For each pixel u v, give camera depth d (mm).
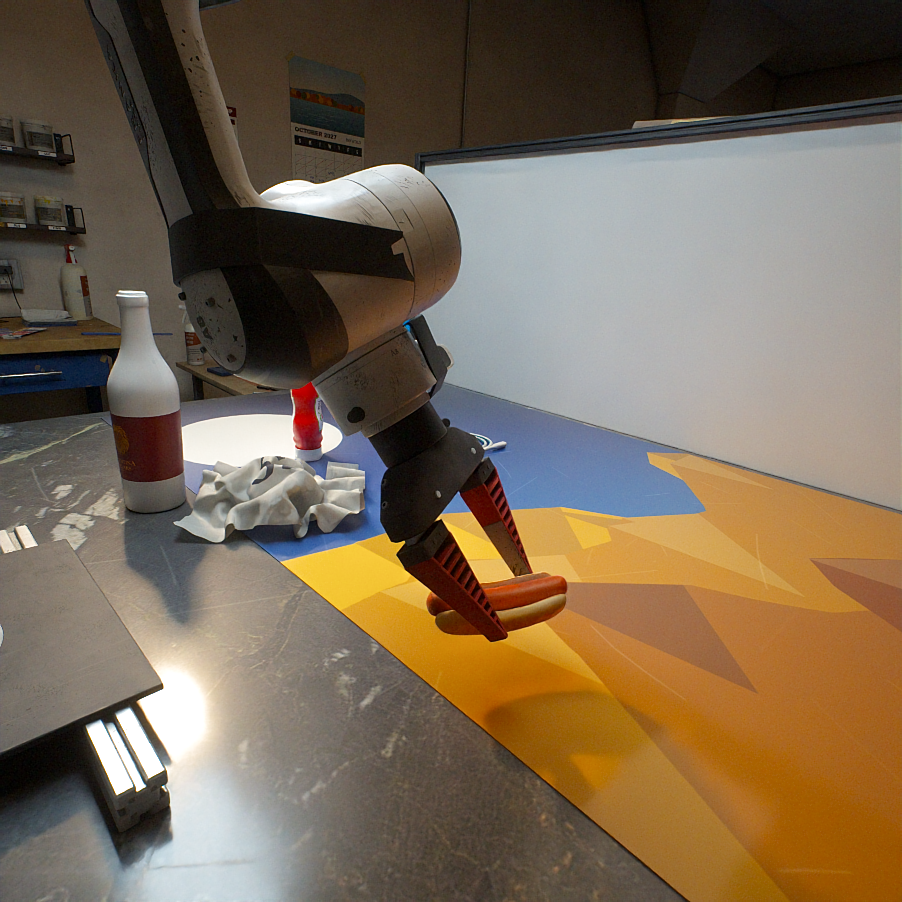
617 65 4273
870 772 450
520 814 399
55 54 2203
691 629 606
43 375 1923
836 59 5375
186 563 677
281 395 1418
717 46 4400
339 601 618
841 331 957
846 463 986
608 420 1298
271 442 1088
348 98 2984
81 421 1149
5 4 2085
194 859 361
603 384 1290
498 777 426
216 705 476
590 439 1214
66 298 2316
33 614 518
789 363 1019
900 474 936
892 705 520
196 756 430
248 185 302
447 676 519
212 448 1040
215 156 290
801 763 453
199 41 283
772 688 530
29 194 2256
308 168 2942
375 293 339
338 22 2854
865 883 371
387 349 435
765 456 1075
